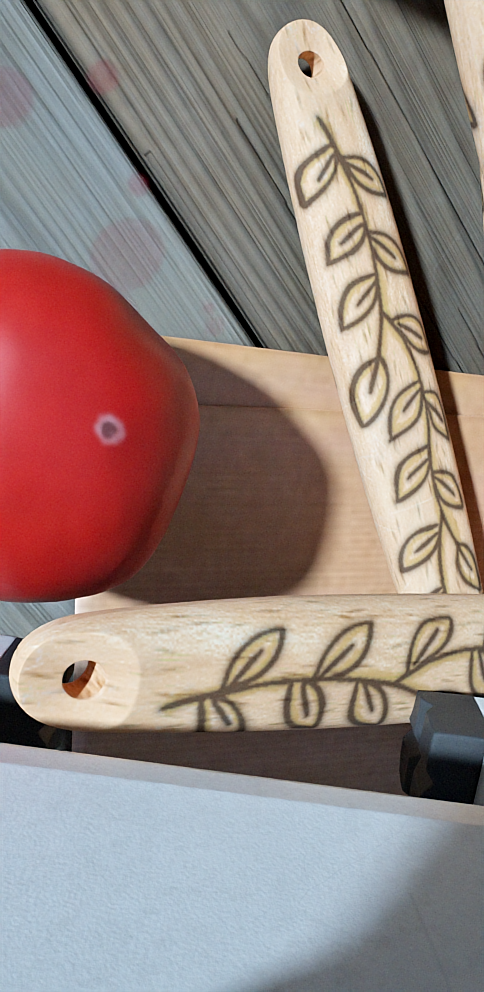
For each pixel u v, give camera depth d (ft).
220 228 0.617
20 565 0.419
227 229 0.618
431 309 0.678
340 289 0.585
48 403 0.400
